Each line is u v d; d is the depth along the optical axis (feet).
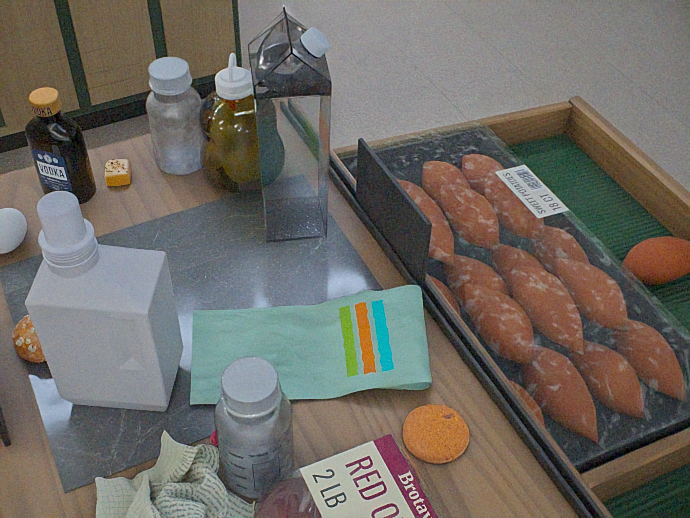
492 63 9.611
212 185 3.419
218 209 3.315
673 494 3.129
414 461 2.571
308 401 2.715
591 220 4.240
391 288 3.051
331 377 2.762
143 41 8.046
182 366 2.796
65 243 2.228
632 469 2.983
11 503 2.456
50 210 2.174
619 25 10.215
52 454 2.569
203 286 3.039
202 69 8.545
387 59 9.635
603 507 2.475
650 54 9.791
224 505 2.381
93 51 7.883
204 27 8.240
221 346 2.804
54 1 7.431
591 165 4.581
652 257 3.827
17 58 7.595
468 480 2.529
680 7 10.532
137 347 2.423
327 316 2.923
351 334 2.837
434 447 2.566
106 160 3.517
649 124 8.877
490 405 2.713
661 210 4.263
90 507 2.452
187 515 2.261
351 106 9.015
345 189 3.344
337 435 2.630
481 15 10.321
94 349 2.435
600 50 9.831
